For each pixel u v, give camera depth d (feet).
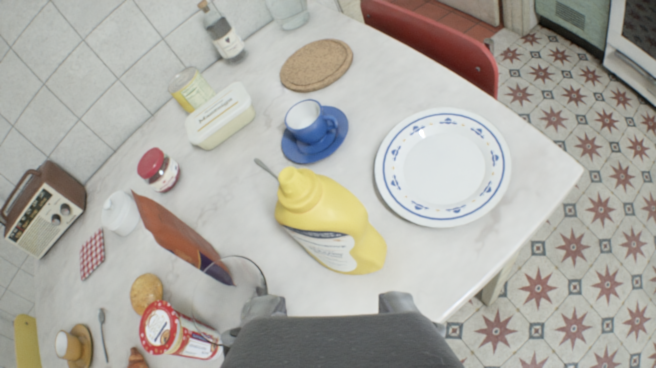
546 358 2.788
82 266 2.110
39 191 2.077
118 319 1.782
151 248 1.960
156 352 1.164
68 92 2.217
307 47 2.334
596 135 3.694
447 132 1.611
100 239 2.164
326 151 1.783
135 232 2.090
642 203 2.999
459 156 1.526
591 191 3.413
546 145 1.398
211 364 1.450
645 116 3.428
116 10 2.073
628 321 2.498
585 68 4.231
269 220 1.745
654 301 2.405
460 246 1.343
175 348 1.203
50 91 2.101
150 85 2.649
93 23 2.020
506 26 5.181
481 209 1.329
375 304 1.354
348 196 1.101
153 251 1.941
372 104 1.891
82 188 2.547
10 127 1.993
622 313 2.583
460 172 1.486
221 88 2.525
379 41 2.157
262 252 1.666
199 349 1.325
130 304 1.805
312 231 1.103
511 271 3.422
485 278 1.244
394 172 1.578
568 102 4.097
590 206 3.340
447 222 1.357
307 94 2.121
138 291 1.672
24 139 2.147
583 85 4.115
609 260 2.944
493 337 3.152
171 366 1.508
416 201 1.476
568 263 3.172
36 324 2.099
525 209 1.305
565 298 3.008
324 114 1.757
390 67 1.994
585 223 3.281
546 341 2.881
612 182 3.323
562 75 4.342
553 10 4.283
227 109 2.074
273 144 2.004
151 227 1.139
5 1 1.366
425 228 1.439
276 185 1.842
